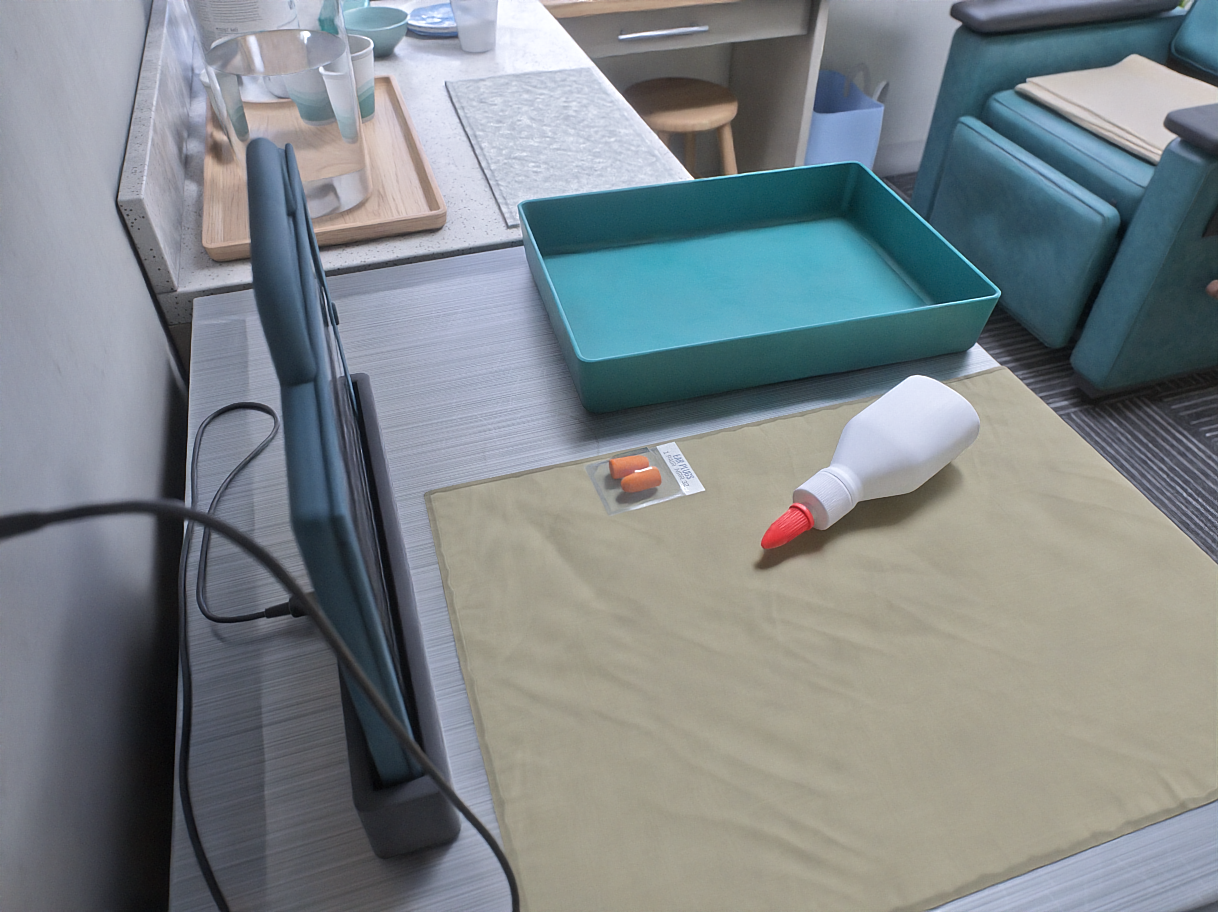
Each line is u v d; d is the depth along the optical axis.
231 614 0.465
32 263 0.451
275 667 0.442
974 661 0.444
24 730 0.337
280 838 0.379
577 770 0.401
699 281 0.699
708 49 2.404
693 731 0.415
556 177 0.832
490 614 0.465
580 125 0.920
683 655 0.446
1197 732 0.416
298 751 0.408
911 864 0.371
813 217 0.774
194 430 0.573
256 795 0.393
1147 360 1.879
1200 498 1.794
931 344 0.618
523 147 0.880
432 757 0.356
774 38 2.175
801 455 0.555
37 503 0.393
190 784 0.397
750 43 2.298
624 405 0.581
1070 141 1.906
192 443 0.563
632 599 0.472
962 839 0.378
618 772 0.400
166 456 0.630
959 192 2.148
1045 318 1.966
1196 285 1.768
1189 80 2.004
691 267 0.714
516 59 1.074
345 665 0.243
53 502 0.411
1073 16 2.047
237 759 0.405
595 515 0.516
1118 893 0.363
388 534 0.444
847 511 0.500
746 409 0.589
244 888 0.364
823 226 0.764
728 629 0.458
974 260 2.155
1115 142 1.850
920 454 0.502
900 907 0.358
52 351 0.452
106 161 0.641
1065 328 1.933
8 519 0.181
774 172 0.741
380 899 0.361
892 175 2.864
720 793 0.393
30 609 0.364
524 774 0.400
